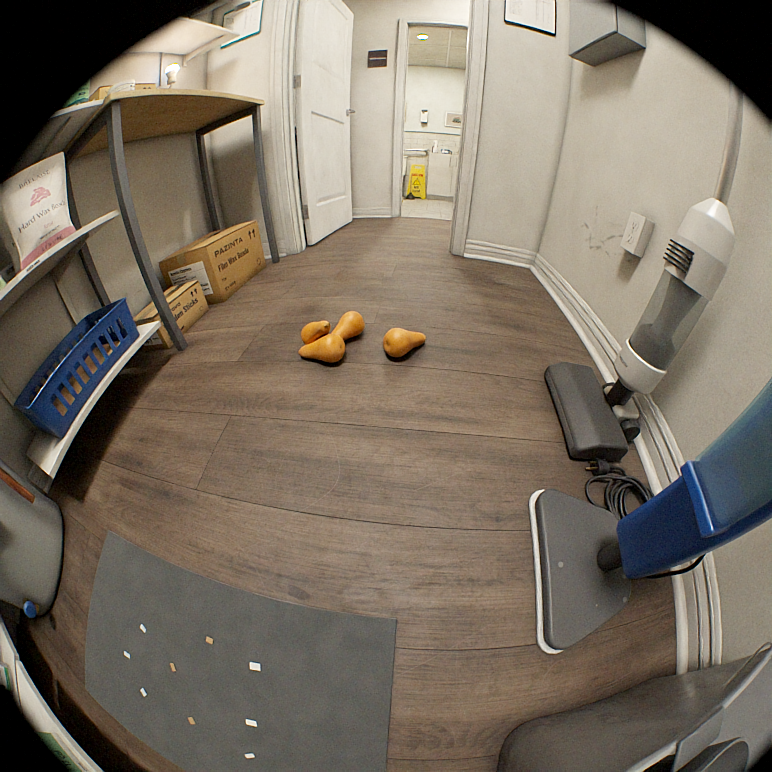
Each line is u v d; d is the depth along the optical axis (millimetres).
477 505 420
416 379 587
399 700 242
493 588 341
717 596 203
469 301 838
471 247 1136
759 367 178
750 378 202
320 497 417
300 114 613
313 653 271
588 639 279
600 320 677
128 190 228
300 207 1060
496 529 396
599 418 467
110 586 250
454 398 558
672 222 293
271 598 312
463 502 423
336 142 1033
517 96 455
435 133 2457
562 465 468
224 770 110
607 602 288
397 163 1483
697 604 238
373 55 587
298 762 157
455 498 426
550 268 976
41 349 263
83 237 198
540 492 425
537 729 174
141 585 274
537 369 635
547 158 690
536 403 562
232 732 166
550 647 274
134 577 278
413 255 1135
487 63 328
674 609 277
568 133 525
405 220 1790
